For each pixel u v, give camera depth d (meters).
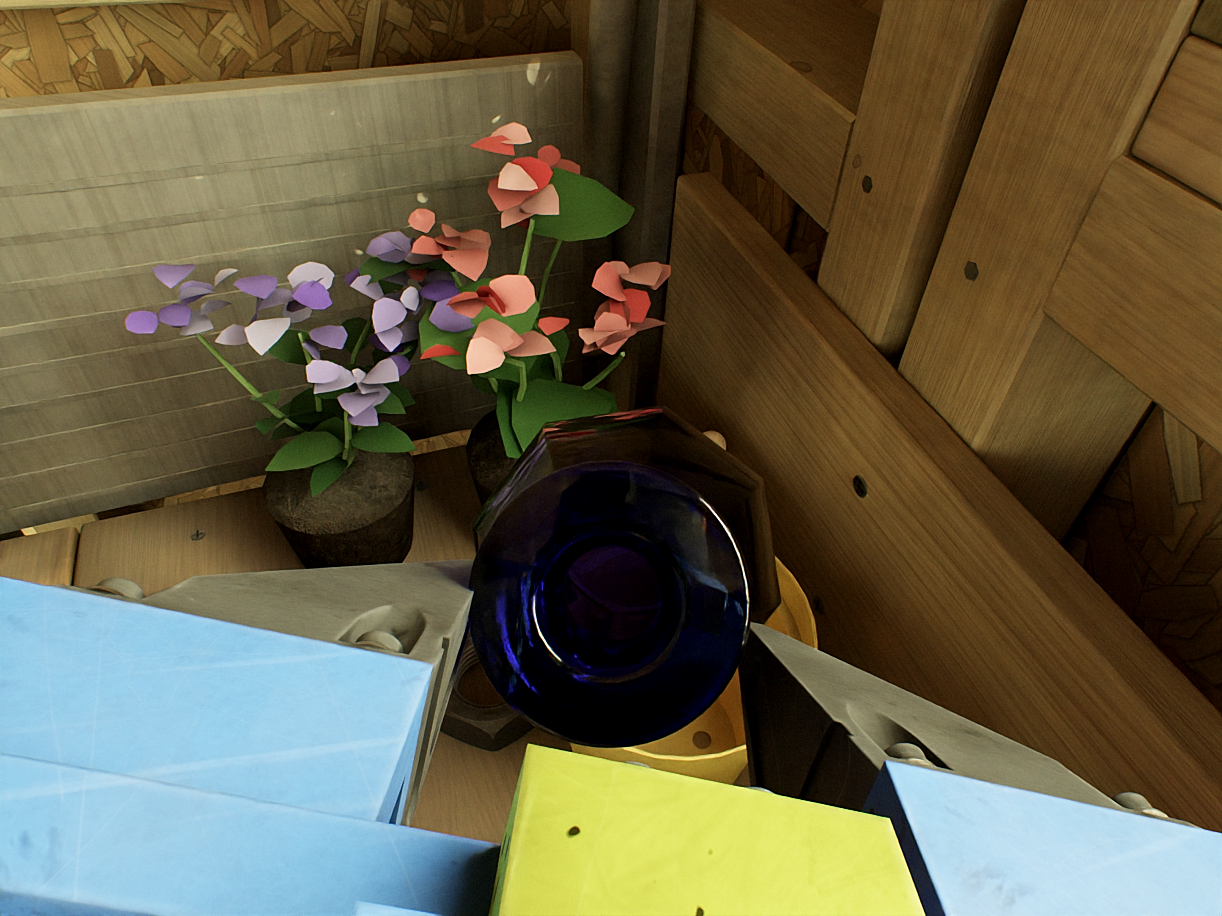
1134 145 0.201
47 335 0.366
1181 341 0.198
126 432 0.410
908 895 0.057
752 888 0.054
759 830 0.059
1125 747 0.214
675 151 0.411
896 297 0.300
